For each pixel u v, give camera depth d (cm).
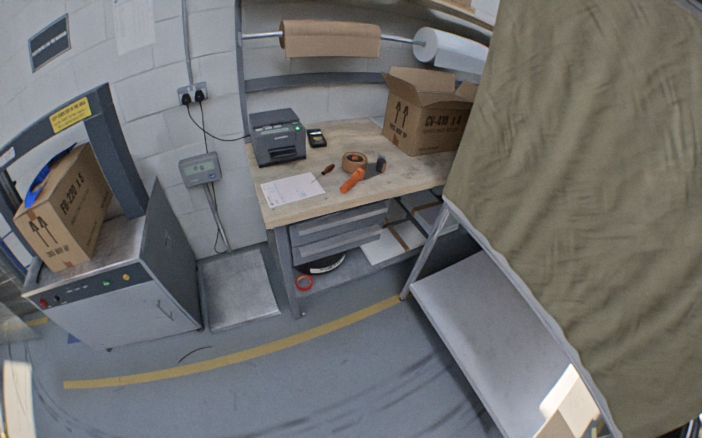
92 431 51.9
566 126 44.2
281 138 92.4
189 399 95.2
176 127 100.5
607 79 29.3
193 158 110.1
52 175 49.1
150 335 103.1
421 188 103.0
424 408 108.5
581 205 46.1
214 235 158.1
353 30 87.8
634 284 31.9
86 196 66.5
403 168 107.3
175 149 107.5
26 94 31.8
